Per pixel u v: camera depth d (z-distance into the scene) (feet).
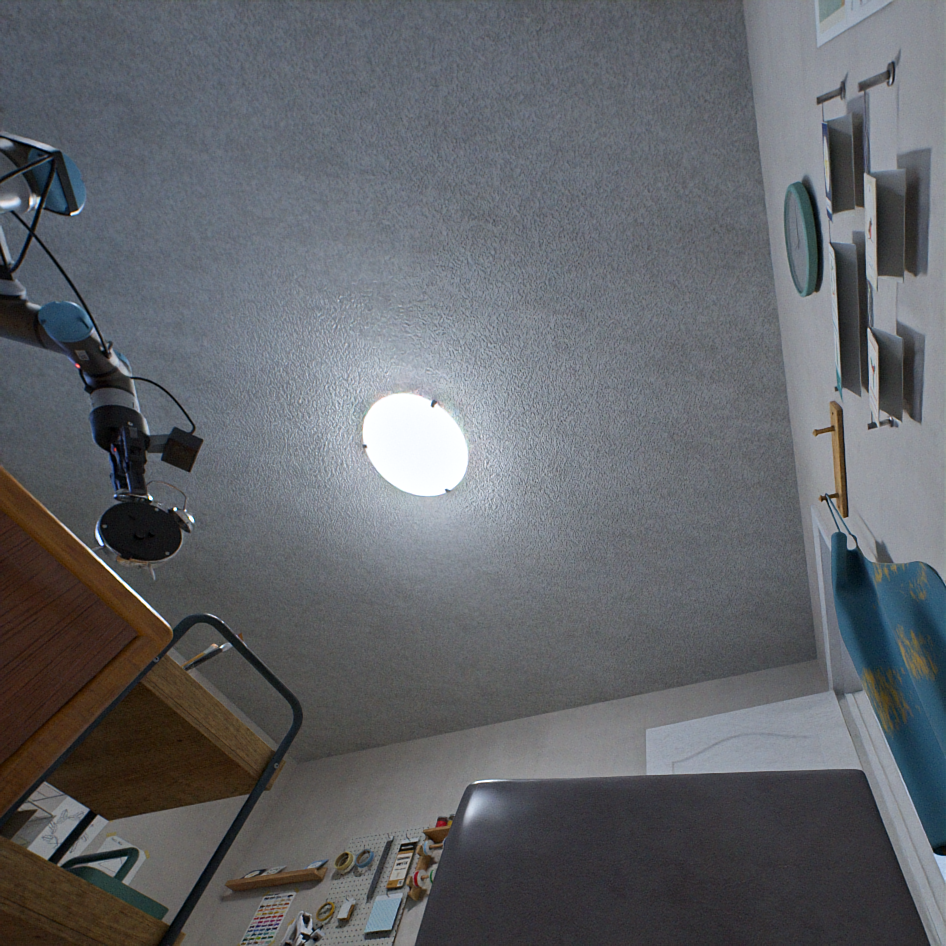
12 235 6.294
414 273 6.406
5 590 2.050
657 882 2.630
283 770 12.159
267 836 11.125
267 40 5.233
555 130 5.575
